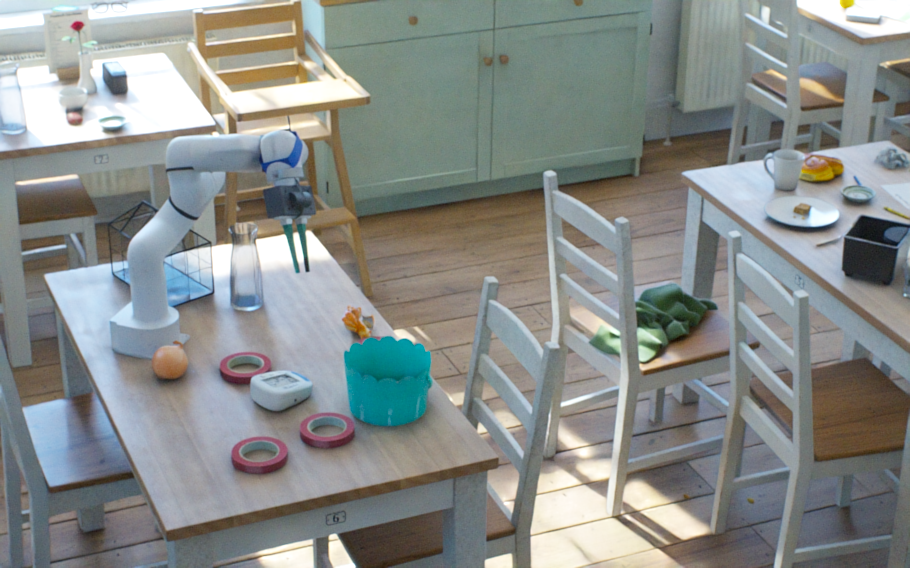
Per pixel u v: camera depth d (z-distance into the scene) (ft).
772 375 13.589
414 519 12.542
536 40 20.665
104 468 13.107
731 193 15.583
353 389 11.866
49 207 17.463
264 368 12.453
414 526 12.462
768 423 13.953
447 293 19.100
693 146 23.121
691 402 17.010
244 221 20.763
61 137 16.618
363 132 20.295
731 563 14.595
